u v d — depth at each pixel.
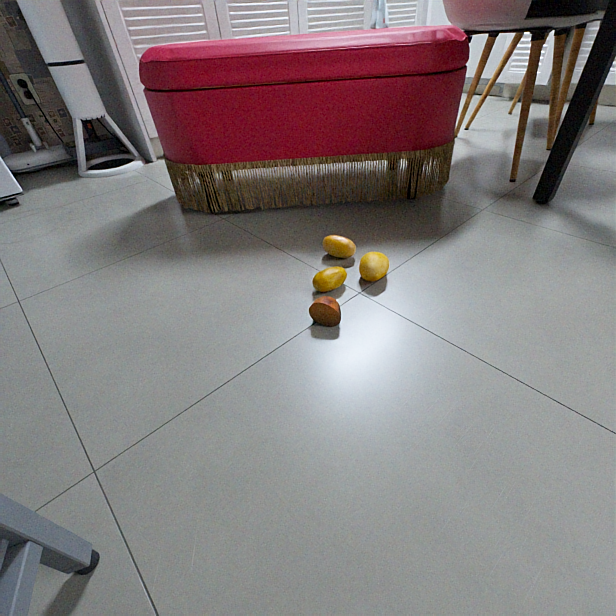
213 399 0.593
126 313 0.784
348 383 0.603
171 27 1.454
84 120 1.553
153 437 0.543
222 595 0.389
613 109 1.943
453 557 0.404
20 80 1.599
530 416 0.536
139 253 0.989
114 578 0.406
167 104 0.942
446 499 0.452
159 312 0.780
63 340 0.726
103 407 0.591
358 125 0.977
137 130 1.595
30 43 1.579
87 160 1.736
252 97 0.920
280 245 0.979
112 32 1.334
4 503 0.304
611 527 0.419
